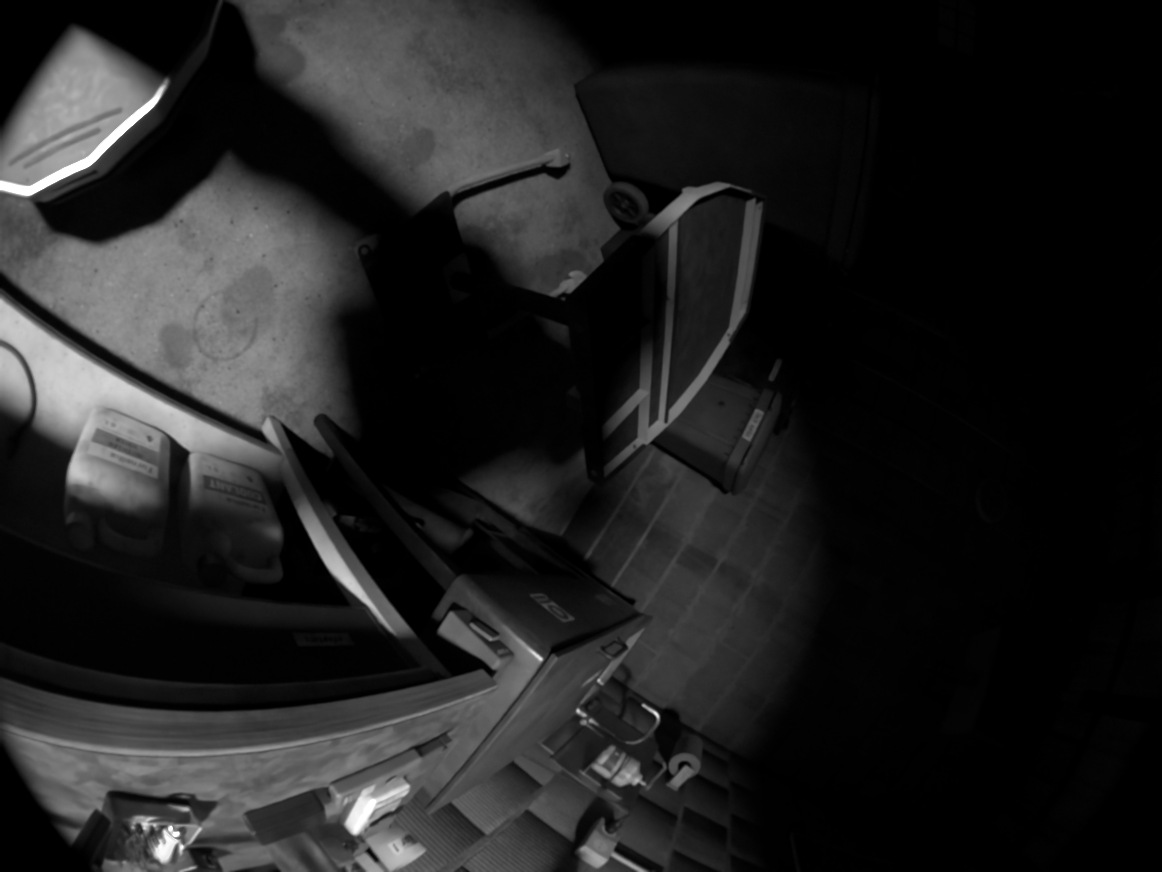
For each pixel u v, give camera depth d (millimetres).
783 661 1754
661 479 2433
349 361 917
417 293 859
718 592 2053
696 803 1018
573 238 1394
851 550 1829
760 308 2229
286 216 596
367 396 1013
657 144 1033
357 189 700
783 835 846
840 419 2099
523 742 644
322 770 181
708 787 1168
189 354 535
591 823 754
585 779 969
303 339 778
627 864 591
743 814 990
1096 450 1010
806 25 1894
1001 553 1323
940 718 1134
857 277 2327
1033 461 1347
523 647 484
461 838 520
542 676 460
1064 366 1290
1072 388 1211
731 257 832
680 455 2122
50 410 172
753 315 2230
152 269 381
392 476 979
